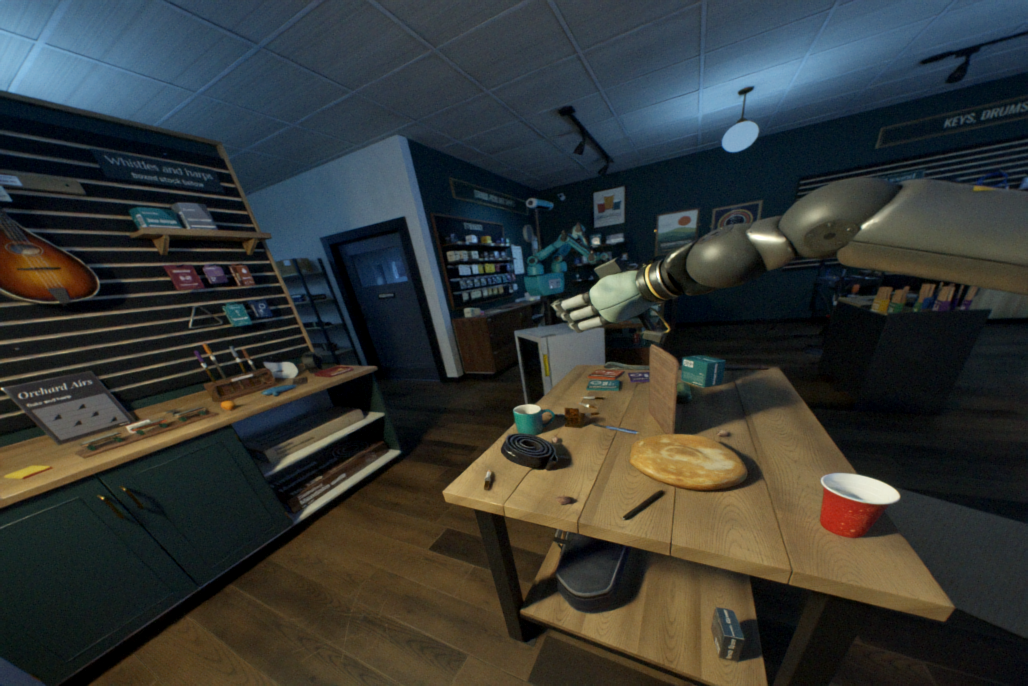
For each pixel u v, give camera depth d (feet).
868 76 9.557
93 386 4.531
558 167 14.441
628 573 3.547
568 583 3.172
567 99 8.760
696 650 2.784
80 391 4.432
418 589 4.335
